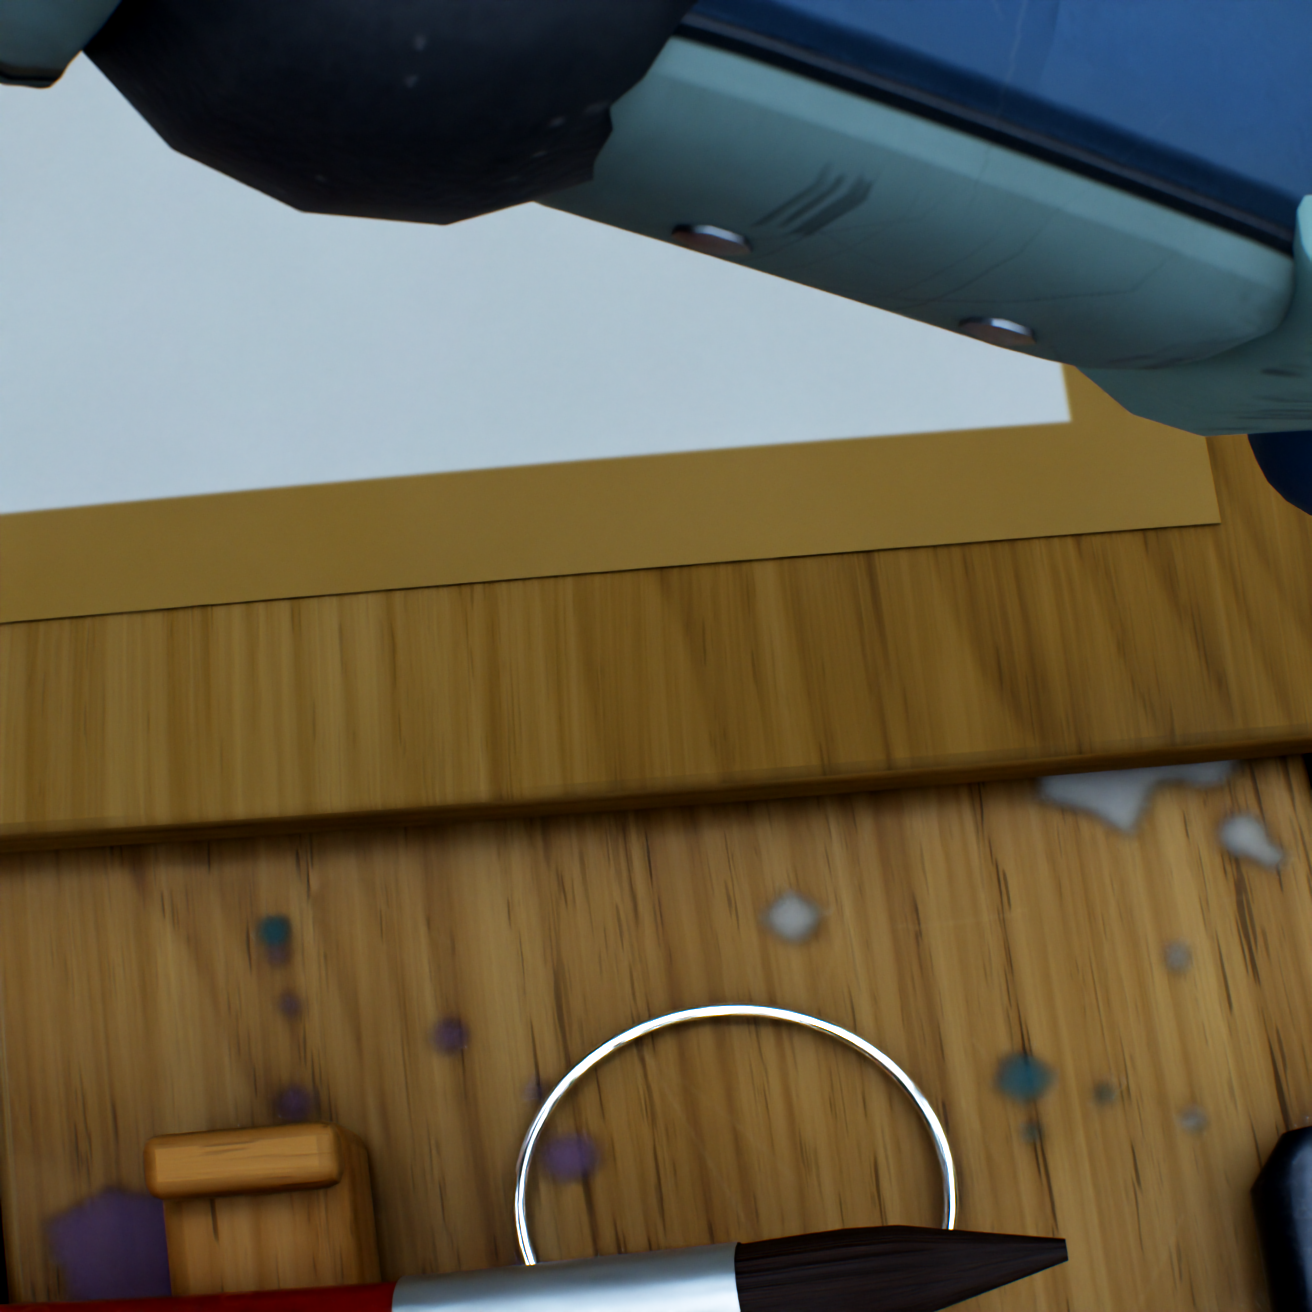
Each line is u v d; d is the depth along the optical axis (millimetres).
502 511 284
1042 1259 221
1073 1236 256
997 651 273
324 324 296
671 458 285
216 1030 272
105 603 283
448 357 292
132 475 290
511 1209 260
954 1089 264
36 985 276
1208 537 277
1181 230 58
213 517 287
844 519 280
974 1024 266
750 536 281
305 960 275
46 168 308
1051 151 56
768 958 271
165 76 53
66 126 311
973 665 273
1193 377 68
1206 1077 262
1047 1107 262
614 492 284
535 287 295
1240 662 271
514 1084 268
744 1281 223
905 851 275
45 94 313
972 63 55
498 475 286
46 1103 270
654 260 296
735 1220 260
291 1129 247
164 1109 269
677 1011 267
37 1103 270
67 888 280
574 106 53
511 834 279
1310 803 274
